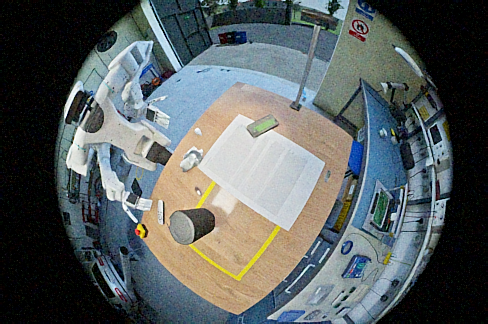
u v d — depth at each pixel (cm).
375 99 53.7
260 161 51.4
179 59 199.9
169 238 43.6
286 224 43.6
